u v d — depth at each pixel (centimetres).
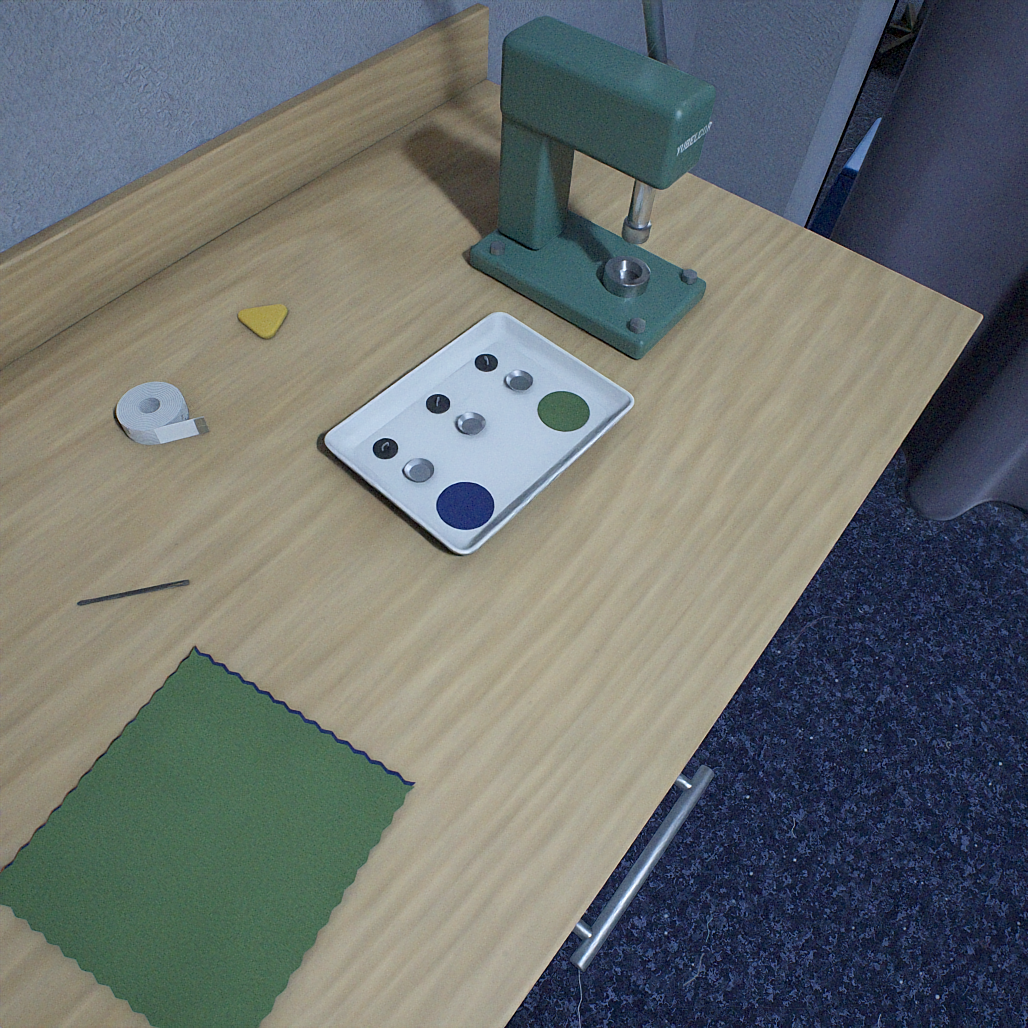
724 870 125.5
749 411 64.8
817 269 75.4
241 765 46.9
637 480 60.4
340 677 50.7
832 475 61.5
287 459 60.1
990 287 138.7
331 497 58.4
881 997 116.1
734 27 126.9
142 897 42.7
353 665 51.2
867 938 120.6
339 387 64.4
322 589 54.1
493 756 48.3
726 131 139.5
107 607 52.7
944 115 114.8
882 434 64.0
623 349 67.2
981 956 119.6
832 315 71.8
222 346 66.4
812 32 119.9
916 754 137.2
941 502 157.0
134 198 65.0
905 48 283.2
